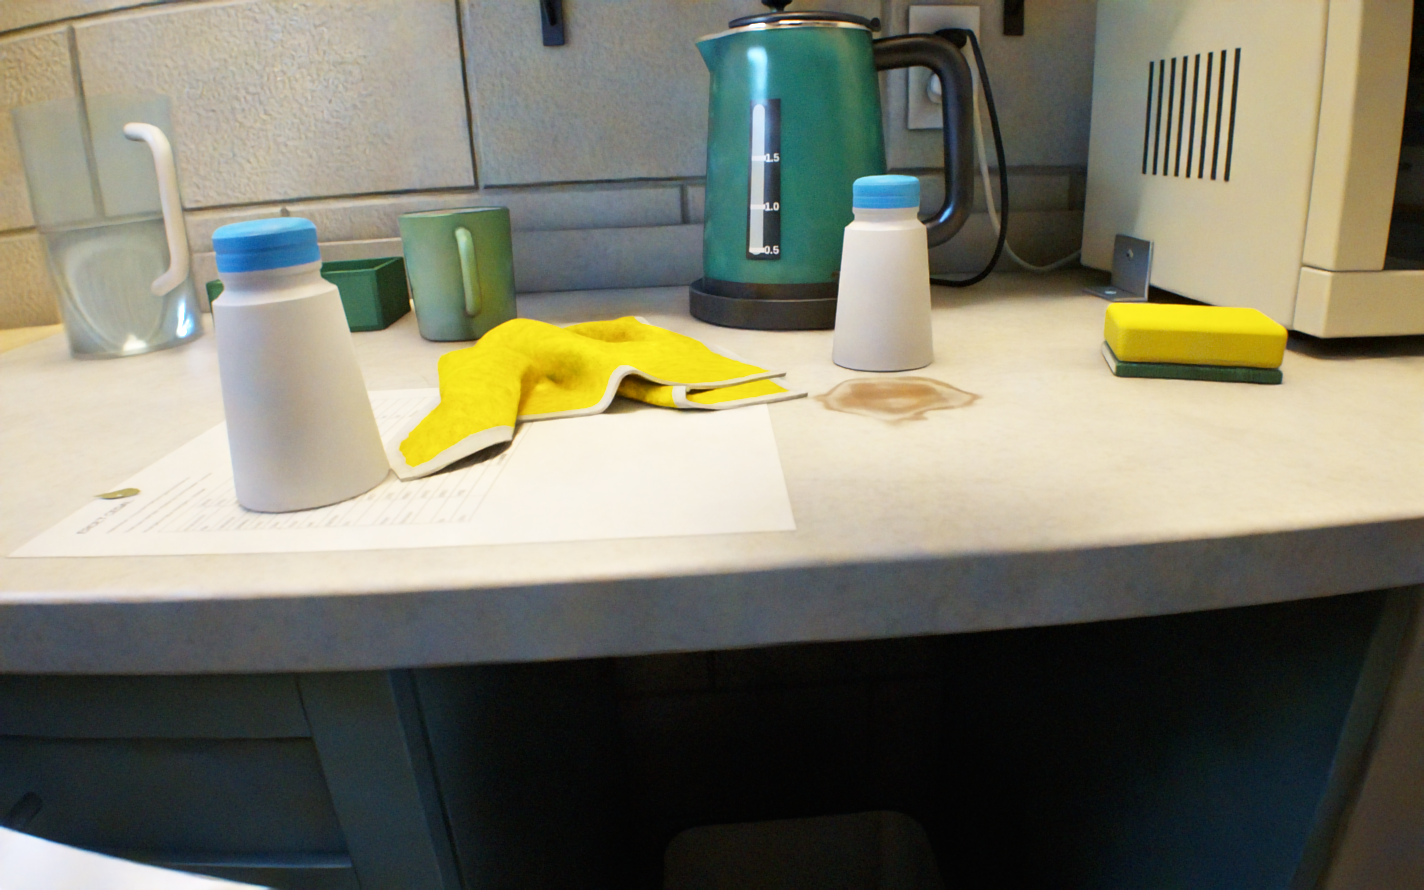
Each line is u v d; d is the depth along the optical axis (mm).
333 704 290
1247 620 417
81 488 338
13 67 704
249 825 317
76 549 279
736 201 592
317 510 309
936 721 1030
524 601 259
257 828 317
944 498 301
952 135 597
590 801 717
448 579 256
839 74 561
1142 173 647
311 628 257
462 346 580
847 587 265
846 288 474
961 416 391
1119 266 692
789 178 572
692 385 431
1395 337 523
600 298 757
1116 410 392
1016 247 821
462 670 370
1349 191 434
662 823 1055
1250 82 503
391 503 313
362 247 777
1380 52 409
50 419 447
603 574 258
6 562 269
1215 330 425
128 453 382
